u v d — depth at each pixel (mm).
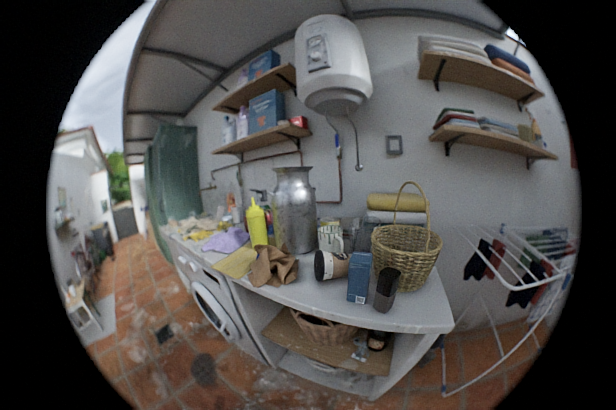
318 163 887
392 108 635
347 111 570
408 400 318
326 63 391
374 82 629
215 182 1391
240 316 564
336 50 381
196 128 1391
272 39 723
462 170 547
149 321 717
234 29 507
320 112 631
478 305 566
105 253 1392
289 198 485
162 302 1041
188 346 674
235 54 799
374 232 388
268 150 1018
